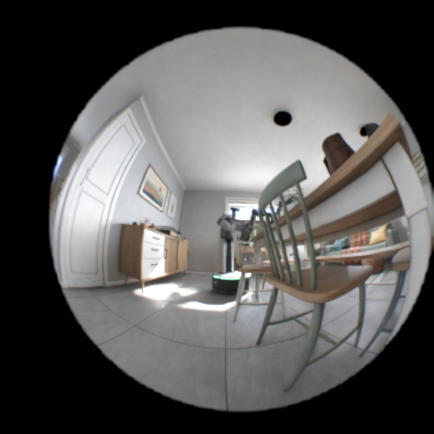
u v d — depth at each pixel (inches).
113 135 20.15
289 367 6.88
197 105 42.17
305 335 15.51
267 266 36.11
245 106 45.78
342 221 23.70
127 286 32.61
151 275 42.21
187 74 20.70
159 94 26.81
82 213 13.63
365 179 6.43
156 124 46.61
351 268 12.77
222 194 134.40
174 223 106.75
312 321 7.60
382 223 16.97
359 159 5.64
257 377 5.73
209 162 92.55
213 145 74.83
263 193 17.23
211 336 18.38
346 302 22.91
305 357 4.95
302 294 9.38
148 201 61.72
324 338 8.29
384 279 19.80
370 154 4.32
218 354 12.06
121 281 31.79
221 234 67.32
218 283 54.29
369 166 5.49
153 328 14.74
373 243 48.50
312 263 9.73
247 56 14.05
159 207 77.16
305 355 5.16
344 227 31.76
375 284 15.28
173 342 12.61
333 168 10.92
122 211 39.10
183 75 20.56
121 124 21.48
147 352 5.93
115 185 32.02
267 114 50.29
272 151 80.67
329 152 11.06
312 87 25.34
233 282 53.56
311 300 8.20
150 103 29.86
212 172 106.20
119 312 12.78
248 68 21.75
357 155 5.73
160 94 27.11
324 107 35.30
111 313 9.81
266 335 19.00
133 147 37.66
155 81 16.88
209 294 51.25
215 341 16.54
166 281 61.90
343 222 24.76
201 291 54.63
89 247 16.57
